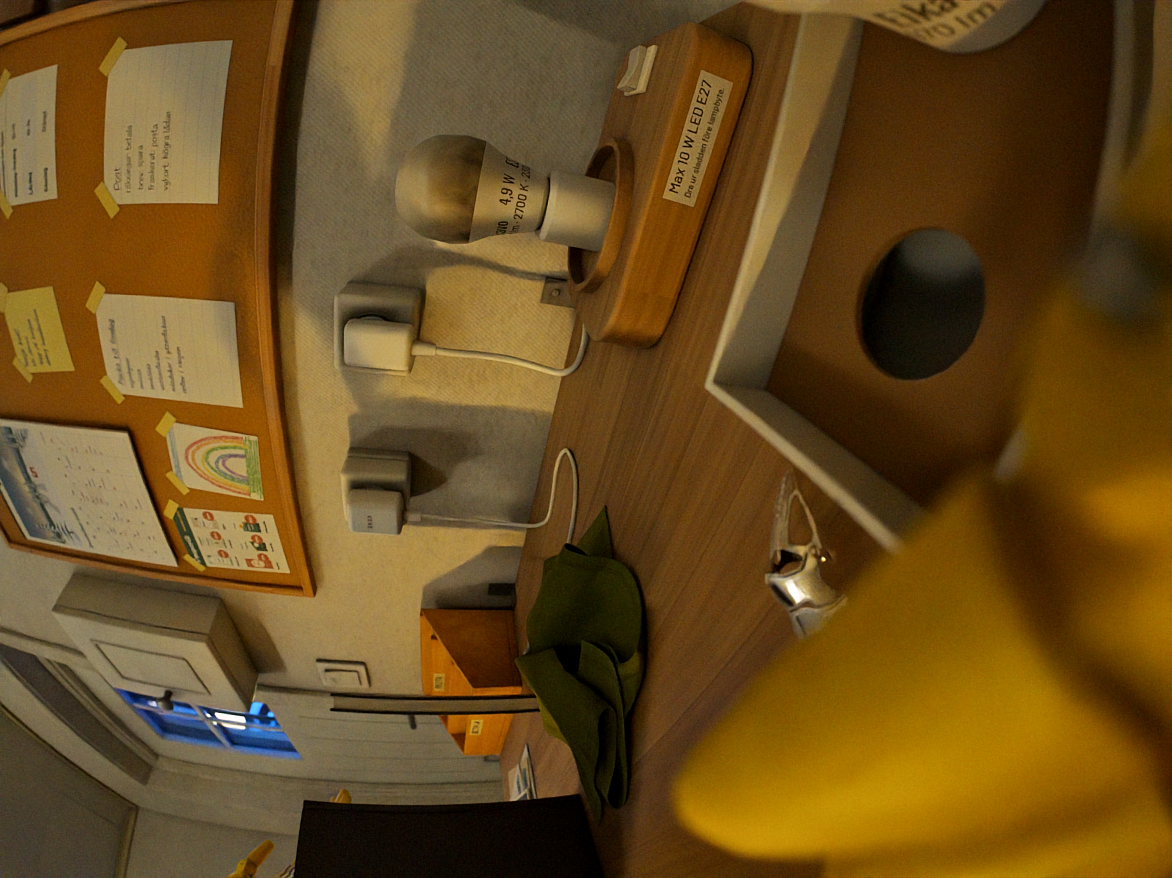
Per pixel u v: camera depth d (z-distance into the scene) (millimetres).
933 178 61
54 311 261
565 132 316
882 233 74
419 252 348
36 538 369
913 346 93
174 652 456
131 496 380
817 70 74
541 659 285
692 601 186
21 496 333
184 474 392
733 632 156
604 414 312
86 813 845
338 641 610
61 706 669
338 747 1075
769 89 146
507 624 576
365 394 408
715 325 186
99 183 224
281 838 1355
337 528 490
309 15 219
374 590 559
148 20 168
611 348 308
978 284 75
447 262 358
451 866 217
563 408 419
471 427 452
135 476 369
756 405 96
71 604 399
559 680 256
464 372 418
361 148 290
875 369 77
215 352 336
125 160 223
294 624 572
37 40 126
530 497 519
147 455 369
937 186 60
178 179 249
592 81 295
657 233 195
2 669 509
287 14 203
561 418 423
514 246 362
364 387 404
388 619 598
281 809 1124
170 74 201
